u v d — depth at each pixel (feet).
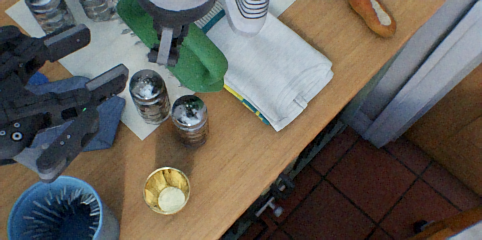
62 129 2.264
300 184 4.765
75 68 2.383
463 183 4.829
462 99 3.921
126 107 2.319
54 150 1.136
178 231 2.122
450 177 4.846
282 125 2.265
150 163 2.227
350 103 4.229
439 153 4.719
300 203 4.704
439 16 3.149
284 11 2.546
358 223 4.649
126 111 2.312
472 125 4.066
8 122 1.150
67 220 2.113
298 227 4.616
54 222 2.054
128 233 2.113
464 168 4.602
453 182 4.829
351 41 2.494
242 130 2.300
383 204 4.724
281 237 4.576
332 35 2.504
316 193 4.739
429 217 4.696
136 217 2.138
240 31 1.196
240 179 2.214
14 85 1.202
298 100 2.327
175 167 2.224
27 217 1.778
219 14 2.462
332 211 4.681
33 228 1.874
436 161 4.861
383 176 4.824
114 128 2.243
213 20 2.447
